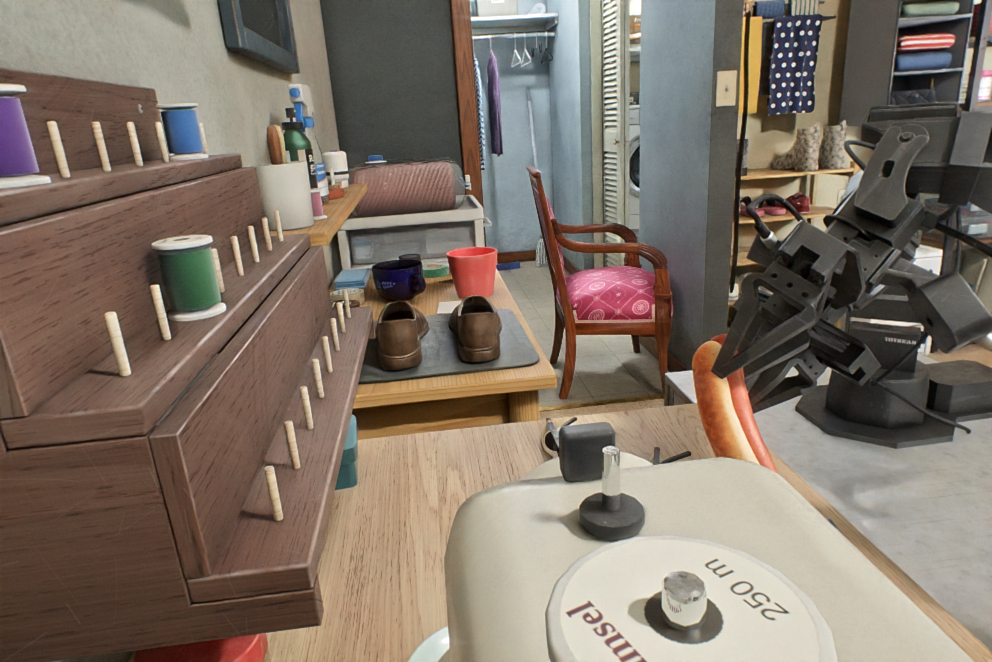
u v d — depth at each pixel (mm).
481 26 4670
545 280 4662
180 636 298
